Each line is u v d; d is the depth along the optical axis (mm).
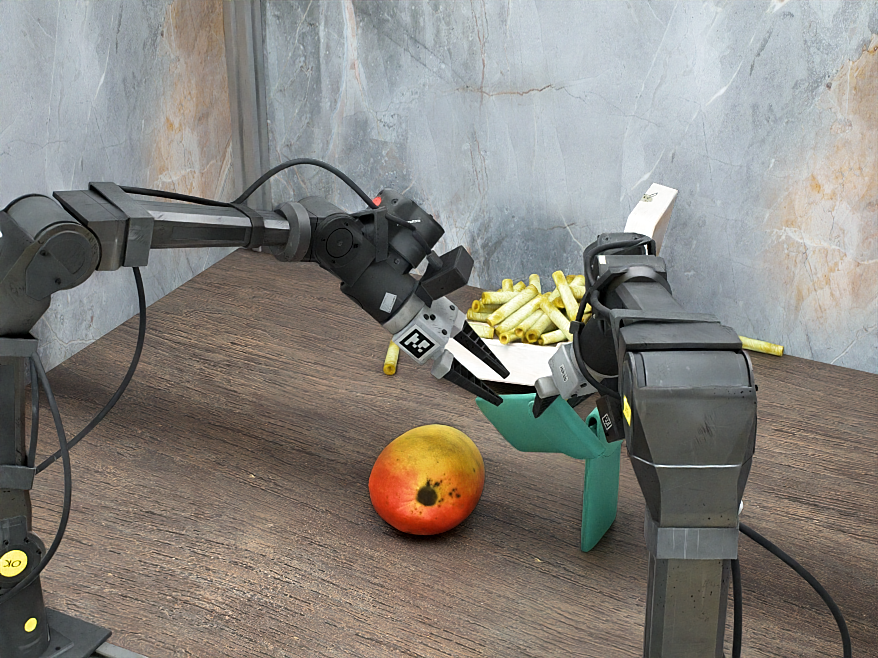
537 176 2064
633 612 1507
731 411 970
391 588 1543
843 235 1894
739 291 1995
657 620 1000
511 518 1657
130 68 1983
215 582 1552
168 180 2113
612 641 1467
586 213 2053
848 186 1865
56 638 1393
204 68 2134
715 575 982
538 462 1760
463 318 1510
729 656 1446
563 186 2052
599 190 2029
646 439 967
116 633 1478
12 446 1272
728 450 967
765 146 1893
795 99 1850
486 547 1608
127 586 1546
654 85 1928
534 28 1973
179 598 1528
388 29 2077
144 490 1707
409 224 1421
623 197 2016
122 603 1521
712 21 1857
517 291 1991
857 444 1796
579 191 2044
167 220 1278
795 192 1900
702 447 967
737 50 1858
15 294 1207
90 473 1739
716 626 998
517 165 2072
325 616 1502
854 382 1933
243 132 2230
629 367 992
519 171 2074
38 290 1211
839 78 1813
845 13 1778
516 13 1976
